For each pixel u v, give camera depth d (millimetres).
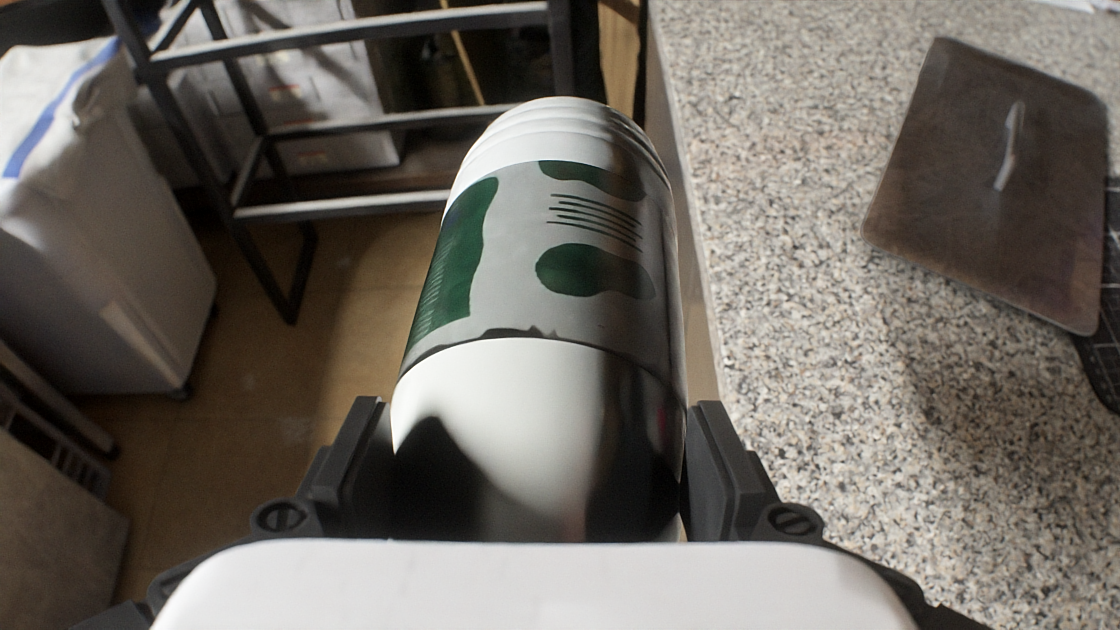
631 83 1215
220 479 1296
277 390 1416
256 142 1357
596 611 79
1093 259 426
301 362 1456
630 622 78
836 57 587
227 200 1208
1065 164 489
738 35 610
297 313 1523
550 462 148
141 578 1172
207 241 1692
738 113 540
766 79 567
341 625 75
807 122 532
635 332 178
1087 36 620
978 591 315
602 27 1119
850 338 411
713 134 526
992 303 421
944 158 494
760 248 456
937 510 343
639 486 155
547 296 175
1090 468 348
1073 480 345
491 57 1568
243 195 1275
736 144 518
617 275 187
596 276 184
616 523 148
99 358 1189
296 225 1703
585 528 145
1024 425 368
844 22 623
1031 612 305
